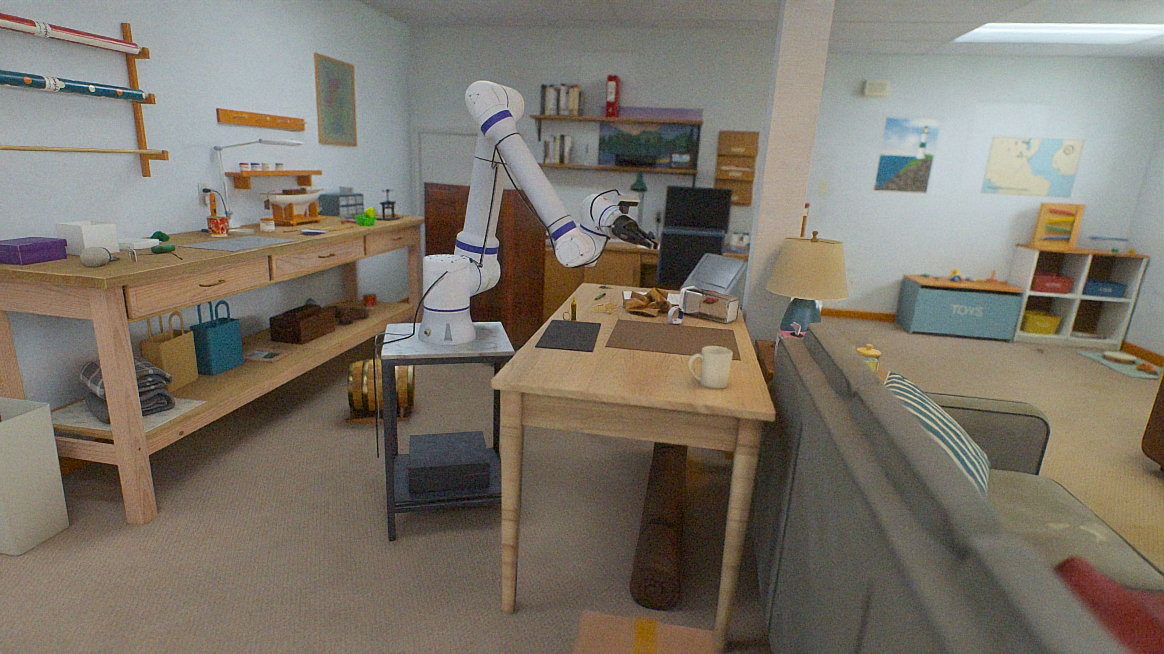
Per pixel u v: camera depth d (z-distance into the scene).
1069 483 2.739
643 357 1.815
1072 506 1.682
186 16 2.791
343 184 4.186
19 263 1.960
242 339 3.250
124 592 1.803
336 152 4.067
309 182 3.676
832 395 1.437
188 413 2.328
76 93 2.250
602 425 1.584
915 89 5.129
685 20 4.268
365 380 2.941
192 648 1.615
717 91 4.570
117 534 2.067
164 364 2.473
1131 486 2.739
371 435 2.878
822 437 1.276
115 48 2.371
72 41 2.213
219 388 2.581
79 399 2.406
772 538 1.658
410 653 1.633
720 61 4.514
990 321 5.079
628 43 4.603
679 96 4.629
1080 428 3.368
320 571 1.933
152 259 2.170
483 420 3.102
